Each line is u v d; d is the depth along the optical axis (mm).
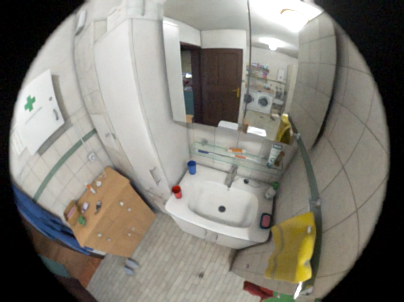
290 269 156
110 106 480
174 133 689
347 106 139
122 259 899
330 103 240
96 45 242
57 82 284
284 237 307
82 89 502
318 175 309
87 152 755
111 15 151
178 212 708
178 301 568
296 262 153
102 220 630
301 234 223
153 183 844
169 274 864
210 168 977
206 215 809
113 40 224
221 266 943
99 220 590
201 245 1168
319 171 307
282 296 378
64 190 523
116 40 224
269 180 815
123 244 841
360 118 85
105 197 735
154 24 259
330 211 176
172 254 1073
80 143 669
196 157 982
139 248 1084
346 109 147
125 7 132
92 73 371
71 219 458
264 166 604
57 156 457
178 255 1067
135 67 311
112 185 828
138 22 199
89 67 347
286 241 284
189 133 846
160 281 774
